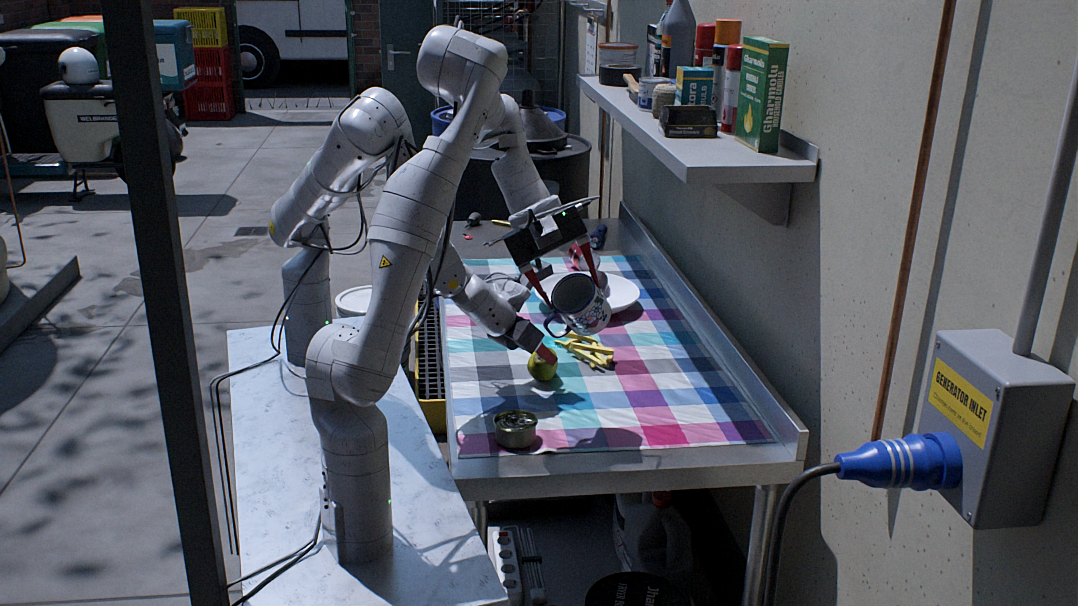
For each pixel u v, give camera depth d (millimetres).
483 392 1825
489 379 1880
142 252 1015
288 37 10978
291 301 1766
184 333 1057
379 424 1222
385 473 1246
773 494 1655
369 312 1151
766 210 1774
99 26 7552
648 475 1574
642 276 2475
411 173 1166
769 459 1605
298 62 13212
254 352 1900
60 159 6335
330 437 1198
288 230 1711
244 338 1965
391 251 1158
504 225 2895
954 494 1078
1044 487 1031
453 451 1615
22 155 6436
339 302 3679
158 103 977
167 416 1091
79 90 6062
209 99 9097
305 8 10882
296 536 1317
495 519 2545
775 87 1669
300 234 1750
